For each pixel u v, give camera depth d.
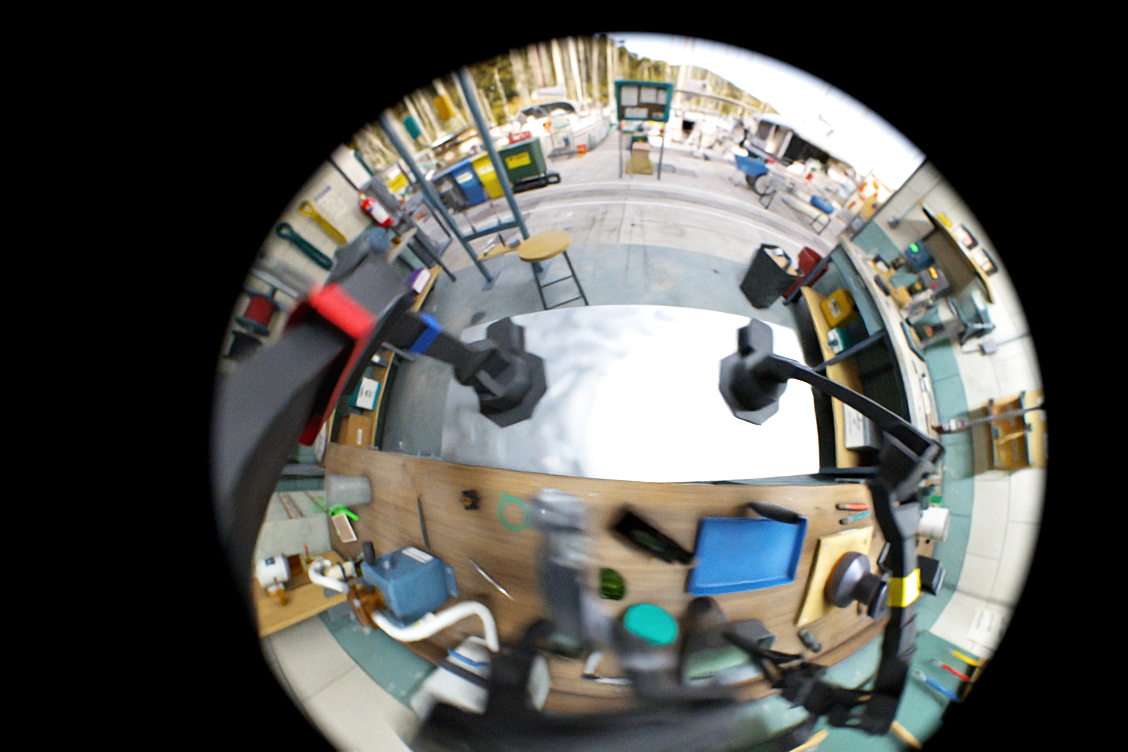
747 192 1.705
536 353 0.455
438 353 0.189
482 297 1.390
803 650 0.333
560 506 0.110
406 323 0.113
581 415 0.443
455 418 0.440
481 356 0.279
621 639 0.092
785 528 0.365
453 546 0.359
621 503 0.373
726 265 1.440
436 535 0.360
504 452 0.435
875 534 0.364
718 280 1.416
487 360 0.310
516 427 0.439
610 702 0.309
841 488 0.377
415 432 1.280
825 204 1.039
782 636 0.342
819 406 1.327
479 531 0.364
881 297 0.467
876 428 0.806
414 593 0.239
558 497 0.117
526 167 1.198
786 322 1.392
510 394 0.381
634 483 0.377
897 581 0.077
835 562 0.340
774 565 0.357
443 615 0.200
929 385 0.430
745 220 1.561
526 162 1.108
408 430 1.280
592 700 0.310
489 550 0.361
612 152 1.877
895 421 0.108
